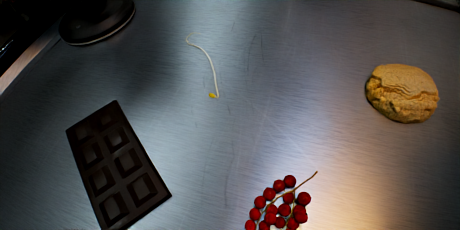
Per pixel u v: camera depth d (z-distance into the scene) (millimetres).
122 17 325
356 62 258
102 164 212
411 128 209
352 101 231
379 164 194
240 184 196
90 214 191
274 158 206
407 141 202
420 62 252
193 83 261
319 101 234
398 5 313
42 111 260
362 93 235
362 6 315
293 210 175
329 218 175
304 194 176
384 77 218
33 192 205
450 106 217
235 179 198
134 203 190
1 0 2191
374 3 318
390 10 307
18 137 243
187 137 225
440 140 199
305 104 233
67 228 186
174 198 194
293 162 202
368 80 239
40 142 236
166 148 220
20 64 309
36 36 326
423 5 311
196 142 221
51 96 272
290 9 321
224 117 233
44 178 213
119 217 183
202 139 222
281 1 333
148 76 274
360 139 208
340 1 324
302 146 209
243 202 188
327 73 253
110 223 180
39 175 215
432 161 190
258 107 236
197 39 302
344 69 254
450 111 214
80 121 241
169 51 294
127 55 298
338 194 184
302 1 330
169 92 257
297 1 331
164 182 202
